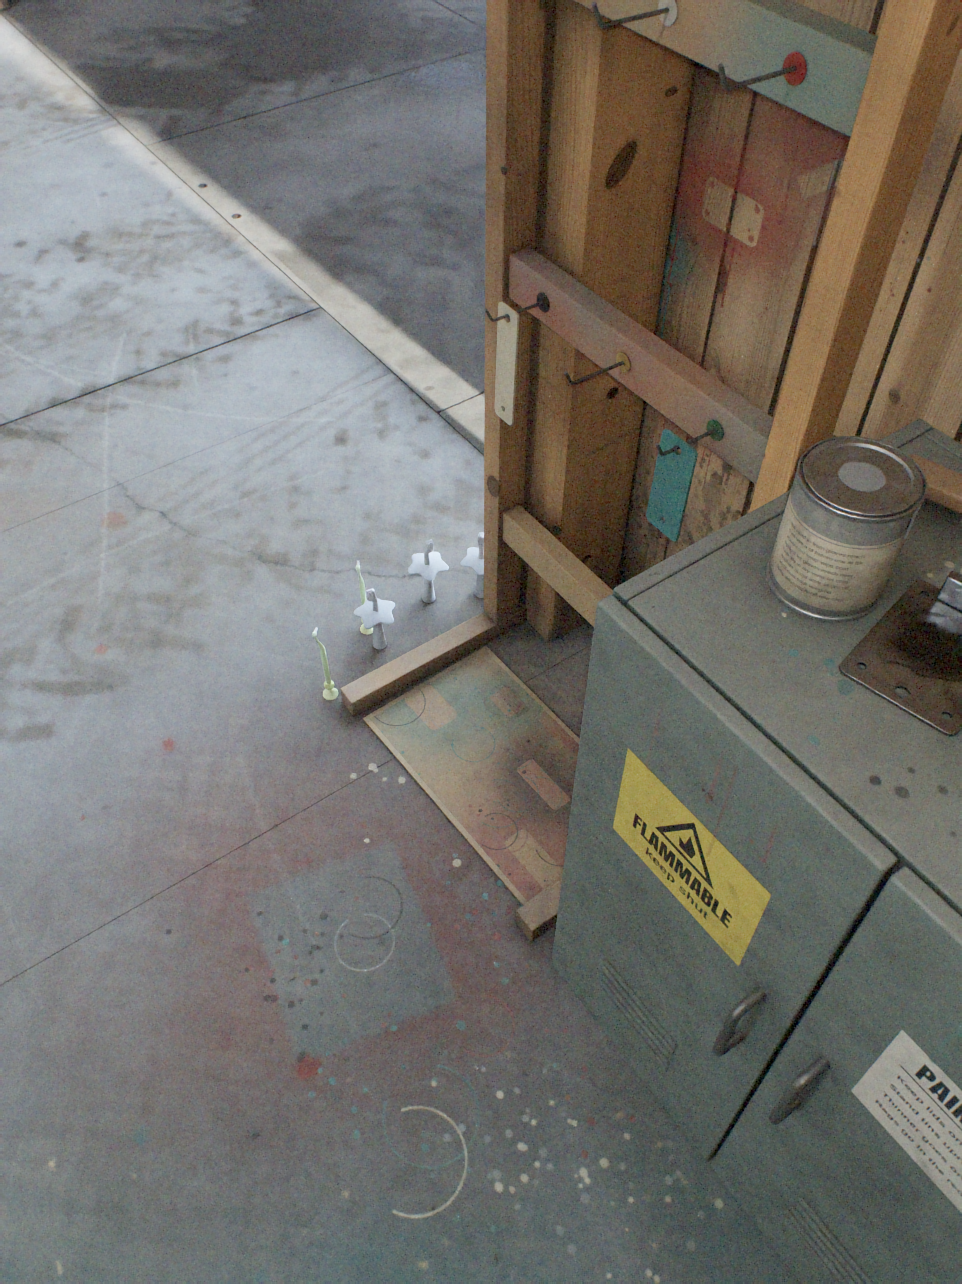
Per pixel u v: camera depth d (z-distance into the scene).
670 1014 1.309
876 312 1.344
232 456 2.529
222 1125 1.558
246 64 3.960
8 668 2.110
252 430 2.592
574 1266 1.443
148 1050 1.628
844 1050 0.988
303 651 2.139
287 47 4.060
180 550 2.325
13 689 2.076
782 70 0.981
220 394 2.684
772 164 1.373
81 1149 1.538
